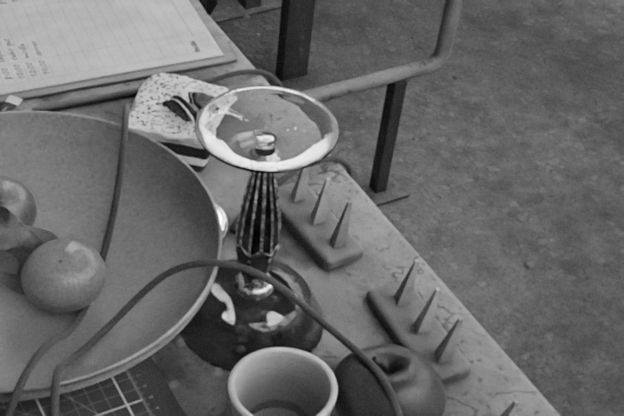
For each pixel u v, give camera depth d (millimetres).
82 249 743
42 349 671
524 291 1948
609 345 1864
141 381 748
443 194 2128
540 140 2259
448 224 2067
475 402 749
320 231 846
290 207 864
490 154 2221
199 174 909
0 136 848
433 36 2521
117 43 1032
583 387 1797
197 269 758
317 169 919
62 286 727
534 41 2520
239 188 898
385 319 787
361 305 810
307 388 714
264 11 2569
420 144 2236
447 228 2059
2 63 1002
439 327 779
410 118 2297
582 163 2210
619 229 2073
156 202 817
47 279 728
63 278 728
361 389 684
